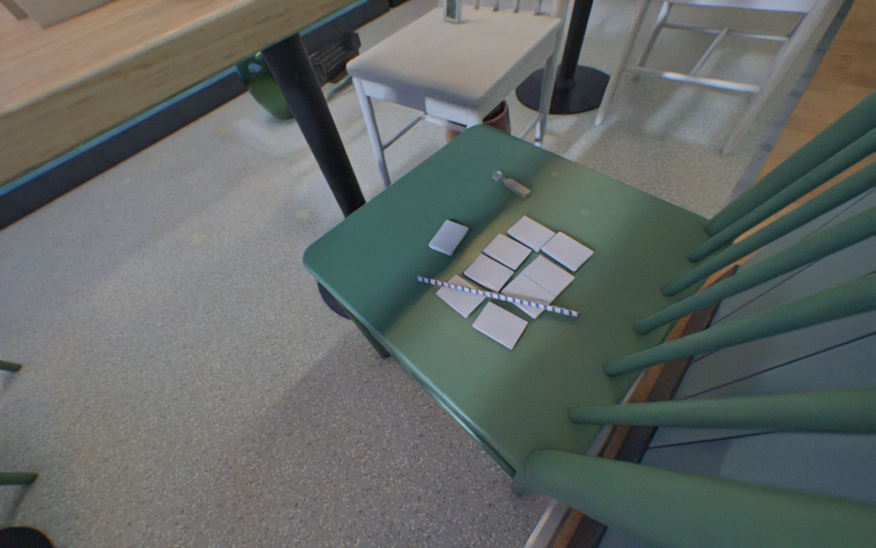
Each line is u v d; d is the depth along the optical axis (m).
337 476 0.695
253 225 1.202
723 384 0.461
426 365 0.338
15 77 0.159
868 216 0.152
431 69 0.710
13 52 0.189
